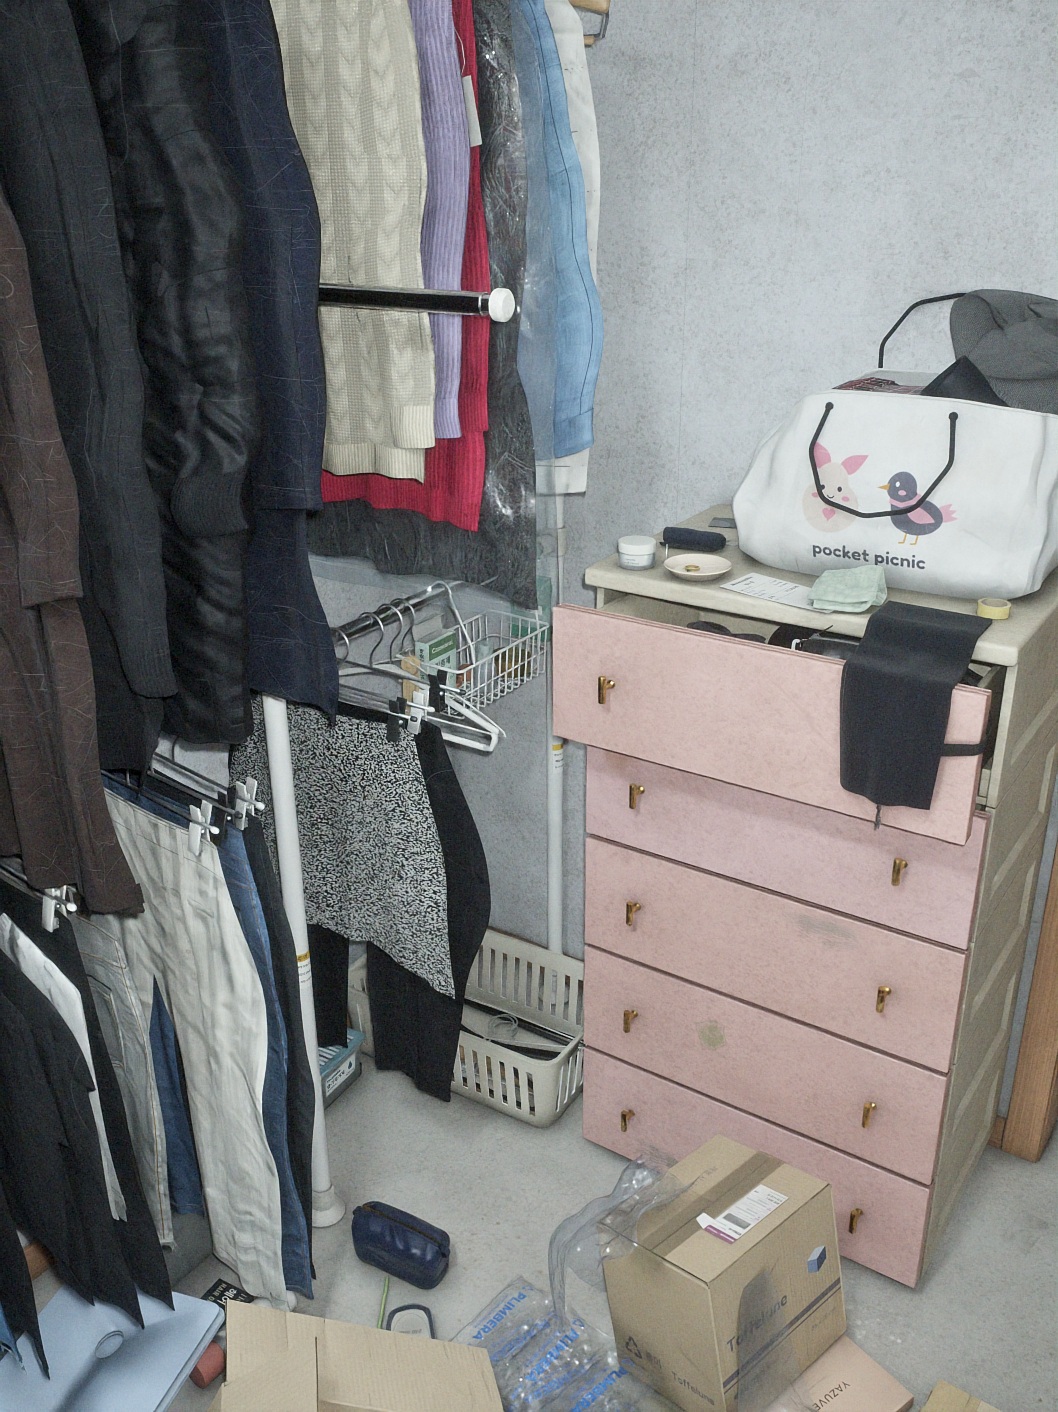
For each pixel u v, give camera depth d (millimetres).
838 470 1693
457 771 2749
